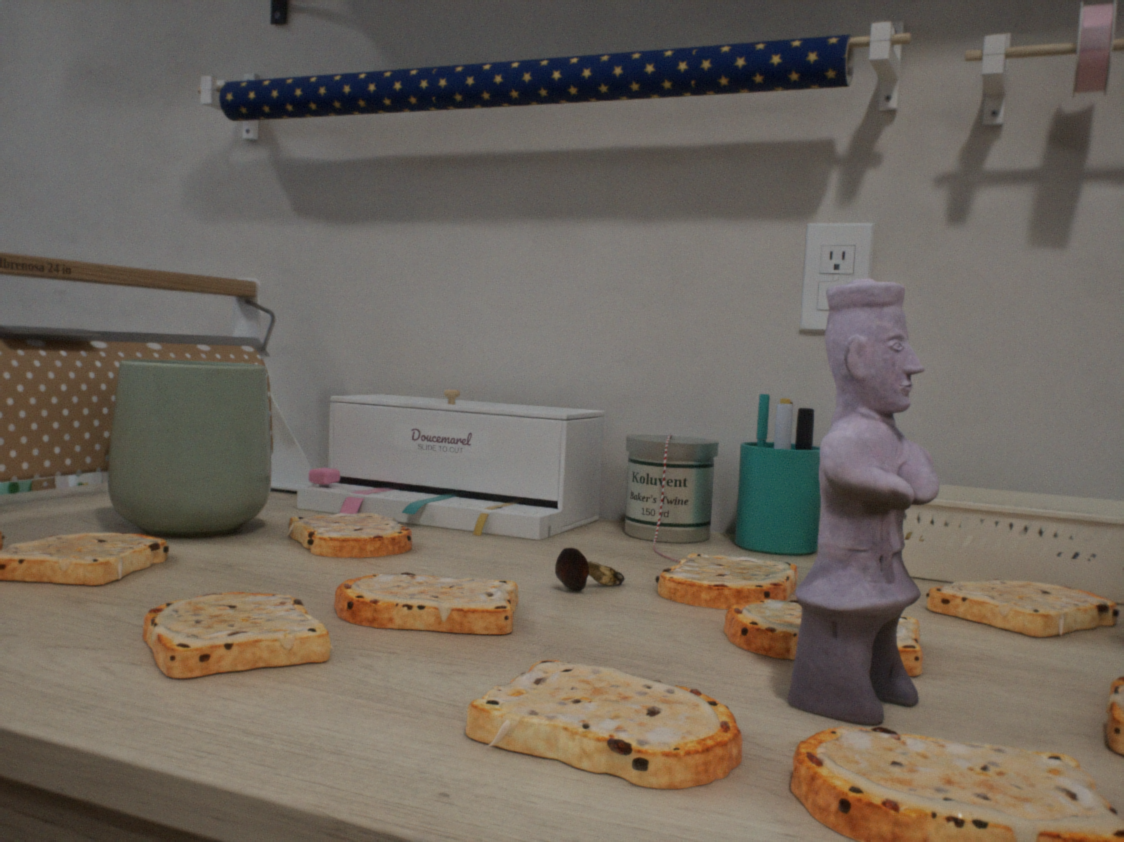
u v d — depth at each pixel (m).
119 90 1.524
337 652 0.656
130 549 0.847
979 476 1.070
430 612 0.711
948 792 0.444
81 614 0.715
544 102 1.163
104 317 1.558
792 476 1.039
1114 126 1.006
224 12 1.439
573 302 1.246
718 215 1.168
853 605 0.562
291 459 1.329
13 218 1.626
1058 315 1.033
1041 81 1.030
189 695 0.567
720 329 1.173
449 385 1.321
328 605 0.769
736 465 1.173
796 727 0.562
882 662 0.611
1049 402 1.040
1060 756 0.494
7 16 1.610
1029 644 0.756
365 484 1.295
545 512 1.091
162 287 1.198
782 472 1.040
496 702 0.525
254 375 1.007
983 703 0.619
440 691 0.592
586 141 1.229
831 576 0.576
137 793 0.481
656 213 1.198
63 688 0.570
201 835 0.467
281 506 1.197
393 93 1.222
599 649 0.689
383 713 0.553
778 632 0.689
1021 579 0.927
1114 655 0.739
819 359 1.130
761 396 1.076
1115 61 1.004
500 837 0.421
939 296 1.077
